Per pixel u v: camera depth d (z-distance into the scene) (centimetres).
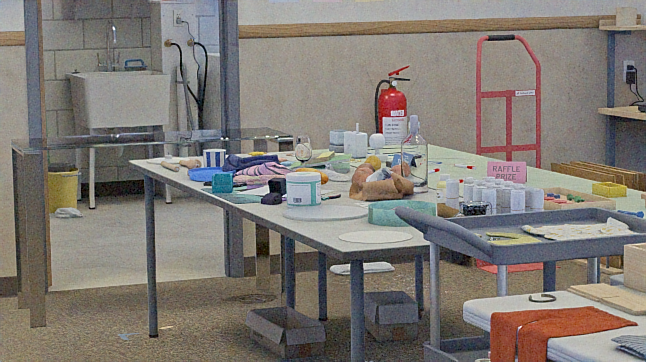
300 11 781.3
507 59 825.6
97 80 1014.7
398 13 800.4
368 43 796.3
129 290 757.0
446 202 487.0
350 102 796.4
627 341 311.1
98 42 1073.0
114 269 812.3
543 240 404.2
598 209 433.3
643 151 861.9
